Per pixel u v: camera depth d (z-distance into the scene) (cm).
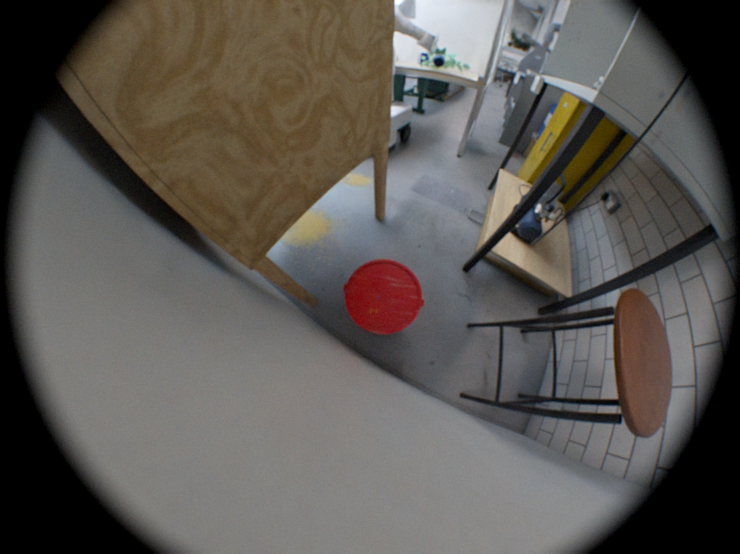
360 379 31.3
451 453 14.2
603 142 47.2
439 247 98.8
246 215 31.4
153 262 10.6
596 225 62.2
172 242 18.5
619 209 45.7
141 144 10.2
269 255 99.7
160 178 14.4
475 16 69.3
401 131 144.1
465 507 5.1
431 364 70.1
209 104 15.0
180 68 8.9
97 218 5.4
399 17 48.5
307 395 13.7
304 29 17.0
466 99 273.7
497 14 58.8
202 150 18.1
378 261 67.1
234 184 25.9
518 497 6.0
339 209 114.9
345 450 8.6
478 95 93.8
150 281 8.6
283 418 8.5
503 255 70.9
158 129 11.1
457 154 144.7
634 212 35.8
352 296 61.4
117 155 14.8
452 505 5.3
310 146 36.5
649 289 23.6
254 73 17.1
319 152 39.9
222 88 15.0
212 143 18.8
